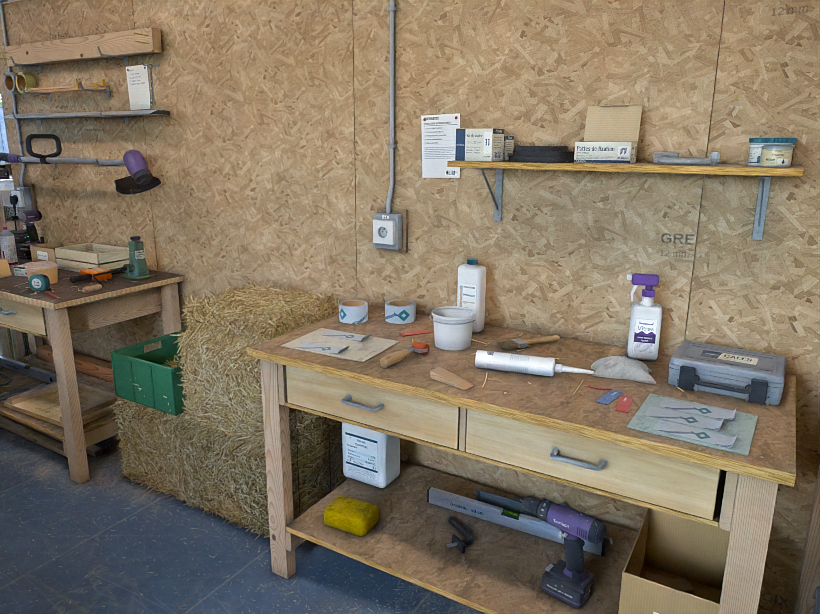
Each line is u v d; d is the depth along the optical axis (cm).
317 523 206.4
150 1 271.6
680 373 161.4
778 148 147.3
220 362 224.1
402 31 213.2
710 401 154.7
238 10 247.8
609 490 143.7
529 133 198.0
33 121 334.8
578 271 199.1
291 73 240.8
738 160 170.0
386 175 228.4
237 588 205.2
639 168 162.7
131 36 273.9
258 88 250.7
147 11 273.8
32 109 333.0
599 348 193.9
